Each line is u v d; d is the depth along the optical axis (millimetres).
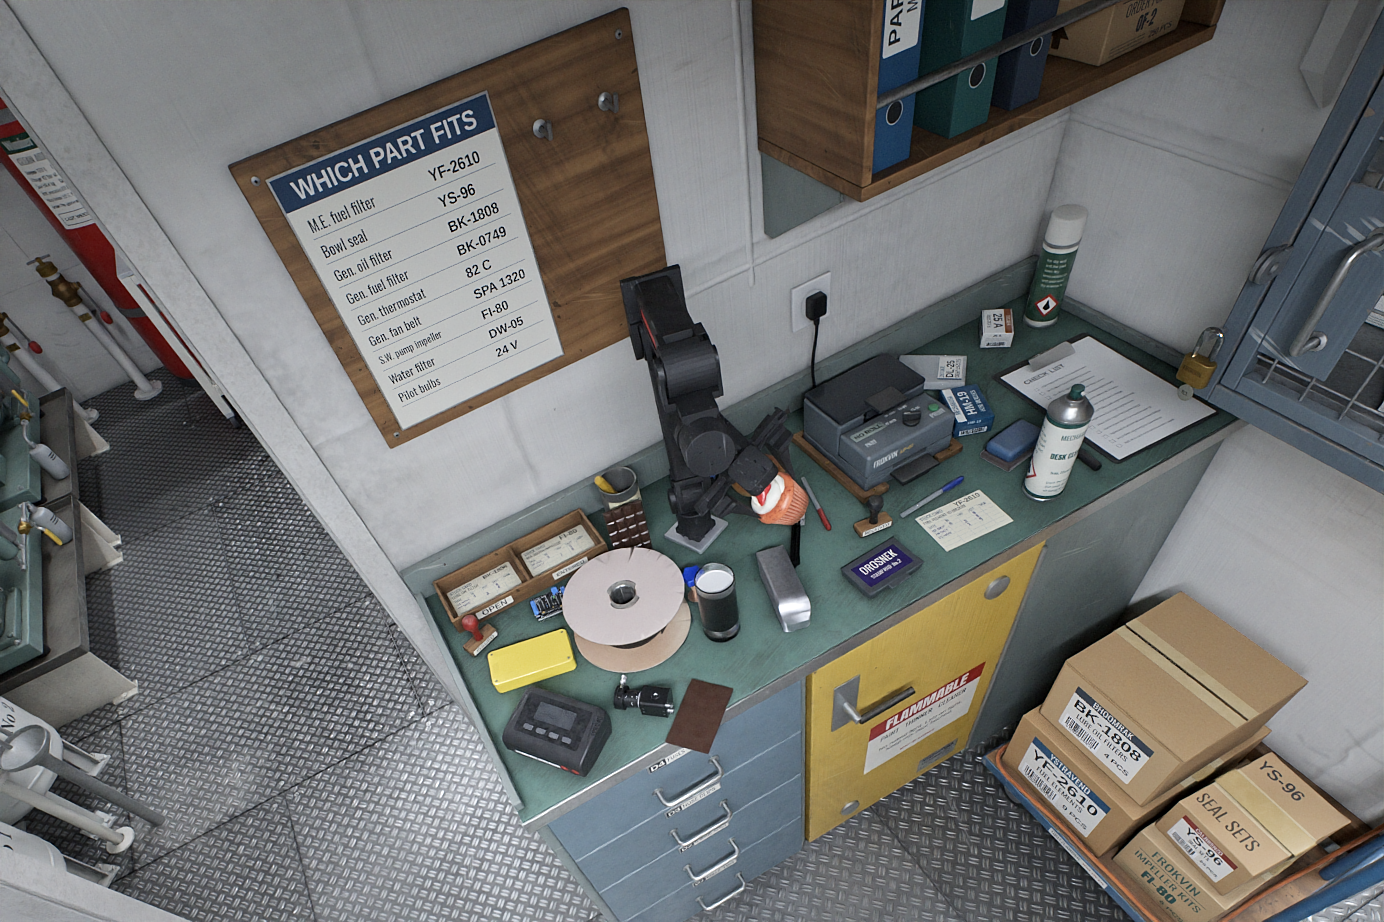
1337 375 970
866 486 1320
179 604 2900
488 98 896
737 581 1277
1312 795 1361
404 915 2021
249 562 2968
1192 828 1394
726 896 1717
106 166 786
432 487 1256
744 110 1062
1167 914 1553
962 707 1709
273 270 930
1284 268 877
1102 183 1351
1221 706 1345
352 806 2244
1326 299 820
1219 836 1349
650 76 978
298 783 2328
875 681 1375
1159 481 1371
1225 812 1370
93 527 3110
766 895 1882
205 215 860
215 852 2238
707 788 1321
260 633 2731
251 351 982
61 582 2670
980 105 976
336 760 2350
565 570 1335
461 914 1994
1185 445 1272
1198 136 1180
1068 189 1413
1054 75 1040
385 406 1103
